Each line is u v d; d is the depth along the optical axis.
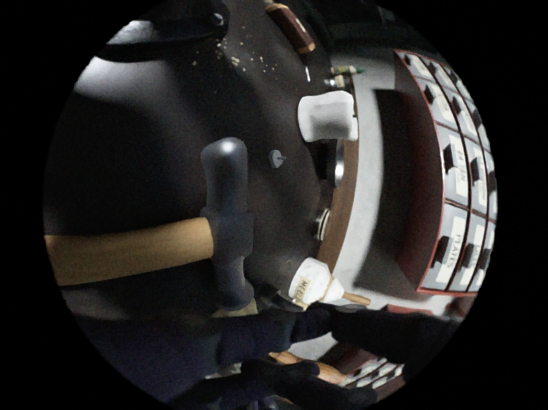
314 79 0.174
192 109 0.058
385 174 0.284
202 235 0.058
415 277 0.105
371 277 0.277
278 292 0.161
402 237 0.229
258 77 0.087
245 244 0.075
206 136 0.072
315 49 0.165
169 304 0.062
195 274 0.082
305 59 0.139
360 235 0.323
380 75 0.229
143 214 0.050
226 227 0.063
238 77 0.073
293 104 0.137
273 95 0.107
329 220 0.293
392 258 0.246
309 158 0.196
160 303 0.056
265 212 0.135
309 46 0.099
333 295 0.217
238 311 0.109
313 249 0.326
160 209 0.059
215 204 0.064
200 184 0.077
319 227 0.266
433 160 0.100
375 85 0.260
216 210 0.064
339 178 0.279
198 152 0.071
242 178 0.065
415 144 0.173
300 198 0.194
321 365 0.050
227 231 0.063
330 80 0.252
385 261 0.259
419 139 0.145
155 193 0.055
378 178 0.299
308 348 0.331
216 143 0.055
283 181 0.150
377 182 0.301
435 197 0.099
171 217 0.065
